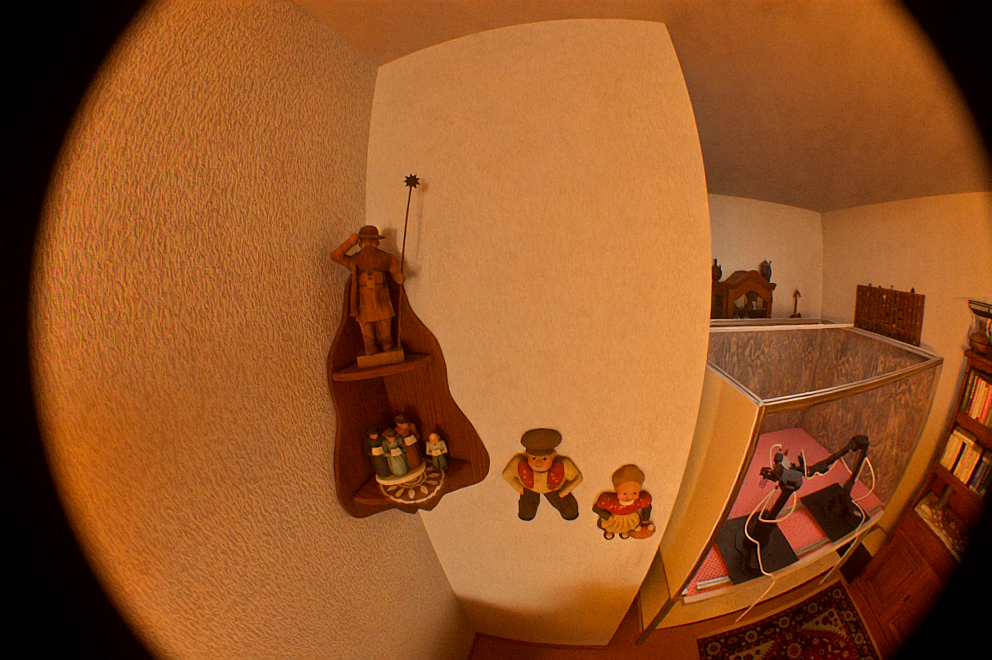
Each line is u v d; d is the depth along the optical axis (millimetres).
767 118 596
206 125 144
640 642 768
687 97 388
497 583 752
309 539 322
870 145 360
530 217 502
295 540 290
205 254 205
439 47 447
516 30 412
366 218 563
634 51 382
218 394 226
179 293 168
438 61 457
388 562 521
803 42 189
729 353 1488
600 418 552
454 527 708
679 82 382
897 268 684
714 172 1283
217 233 220
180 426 153
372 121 514
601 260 494
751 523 830
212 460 191
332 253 437
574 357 538
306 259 405
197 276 195
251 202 270
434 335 584
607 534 587
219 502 179
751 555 632
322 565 324
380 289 480
